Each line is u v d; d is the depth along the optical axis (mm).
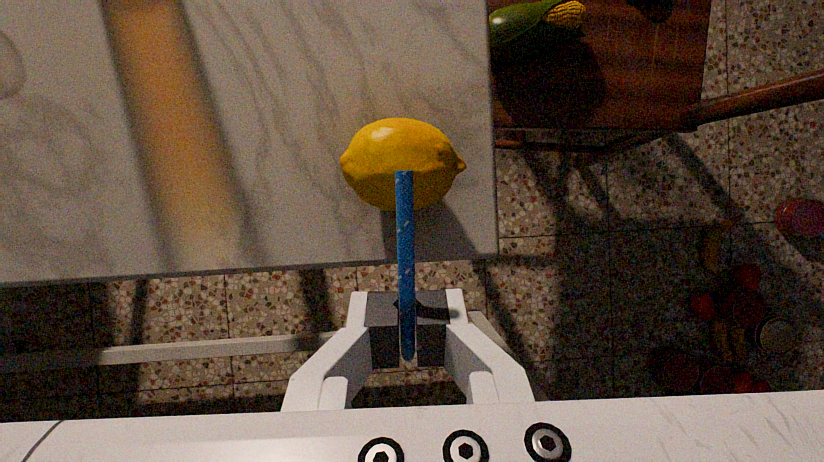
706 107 513
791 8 1019
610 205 1019
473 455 69
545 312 1024
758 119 1028
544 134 1004
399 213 105
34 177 245
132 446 70
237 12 247
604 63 550
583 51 548
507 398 88
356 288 999
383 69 252
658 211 1026
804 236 995
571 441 71
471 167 257
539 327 1025
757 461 68
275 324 993
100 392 981
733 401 79
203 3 246
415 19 252
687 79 557
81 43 243
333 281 995
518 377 92
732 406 78
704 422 74
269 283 988
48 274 248
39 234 247
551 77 547
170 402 990
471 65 255
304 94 251
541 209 1012
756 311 966
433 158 208
